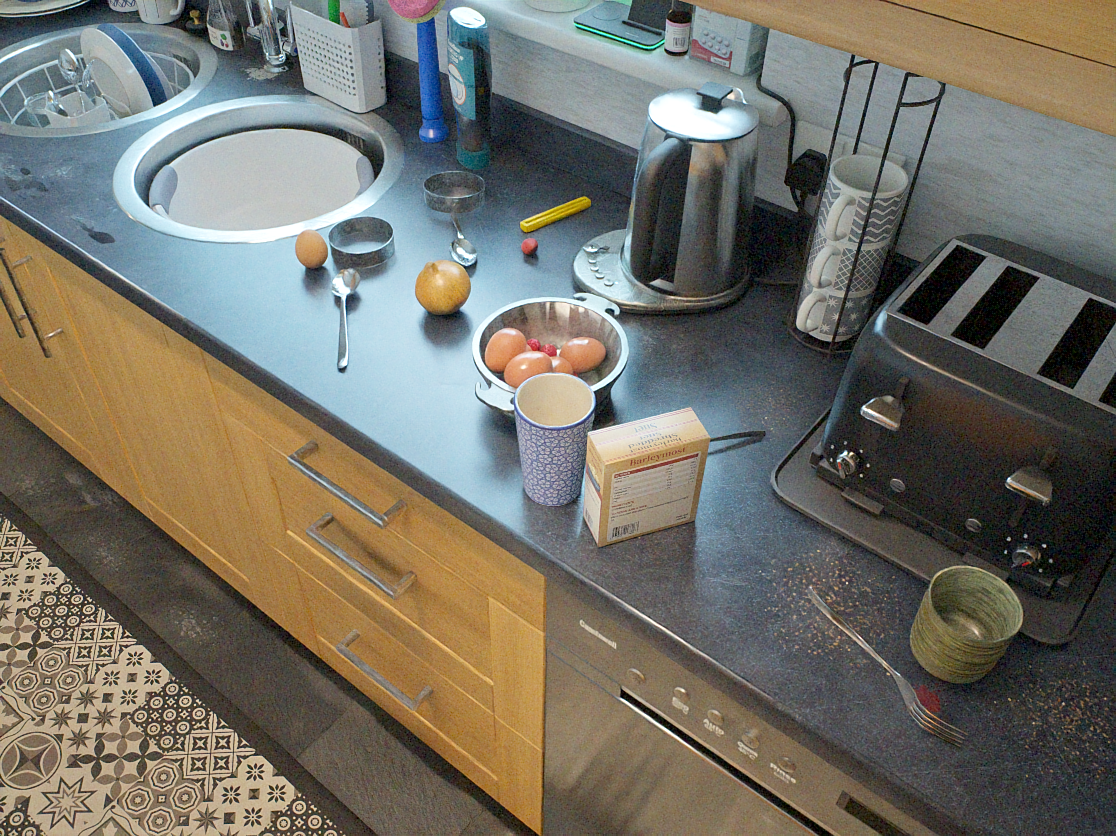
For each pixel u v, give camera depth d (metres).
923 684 0.895
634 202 1.128
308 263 1.312
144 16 1.890
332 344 1.224
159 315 1.296
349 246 1.375
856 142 1.120
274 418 1.293
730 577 0.978
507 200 1.465
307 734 1.824
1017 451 0.878
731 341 1.239
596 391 1.078
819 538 1.015
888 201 1.072
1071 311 0.960
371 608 1.457
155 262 1.342
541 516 1.031
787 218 1.314
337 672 1.918
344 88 1.631
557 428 0.945
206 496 1.681
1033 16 0.712
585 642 1.071
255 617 2.005
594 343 1.152
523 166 1.536
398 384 1.173
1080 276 1.003
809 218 1.289
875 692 0.889
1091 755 0.847
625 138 1.438
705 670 0.922
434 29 1.474
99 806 1.715
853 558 0.997
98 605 2.017
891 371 0.927
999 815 0.808
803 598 0.961
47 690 1.876
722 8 0.868
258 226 1.688
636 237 1.148
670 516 1.007
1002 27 0.730
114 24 1.894
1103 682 0.898
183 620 1.997
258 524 1.573
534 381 0.998
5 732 1.812
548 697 1.215
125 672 1.907
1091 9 0.686
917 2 0.759
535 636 1.158
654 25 1.347
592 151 1.469
